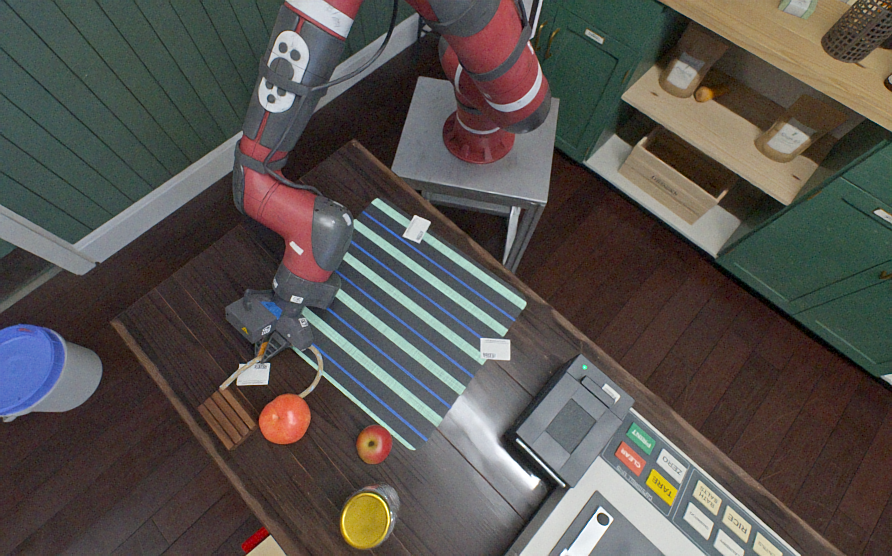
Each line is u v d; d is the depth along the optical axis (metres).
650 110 1.589
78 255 1.782
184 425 1.625
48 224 1.611
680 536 0.623
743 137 1.545
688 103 1.605
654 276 1.890
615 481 0.650
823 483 1.575
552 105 1.264
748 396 1.693
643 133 2.066
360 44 2.162
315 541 0.699
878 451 1.620
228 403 0.764
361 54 2.208
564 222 1.991
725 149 1.523
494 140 1.152
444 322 0.844
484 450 0.755
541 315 0.854
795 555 0.646
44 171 1.480
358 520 0.603
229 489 1.543
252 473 0.736
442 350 0.822
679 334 1.788
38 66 1.278
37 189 1.502
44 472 1.556
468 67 0.612
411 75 2.339
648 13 1.328
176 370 0.803
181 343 0.823
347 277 0.879
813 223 1.411
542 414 0.658
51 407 1.545
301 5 0.541
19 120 1.331
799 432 1.643
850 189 1.257
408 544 0.699
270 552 0.908
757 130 1.559
